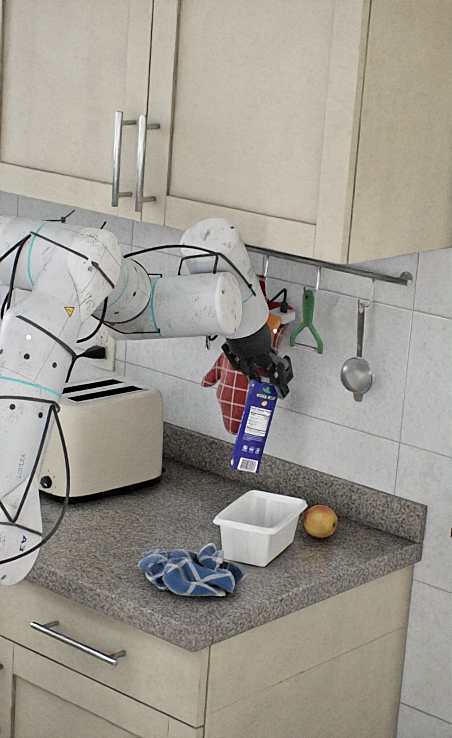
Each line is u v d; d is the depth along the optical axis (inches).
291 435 123.47
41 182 119.04
